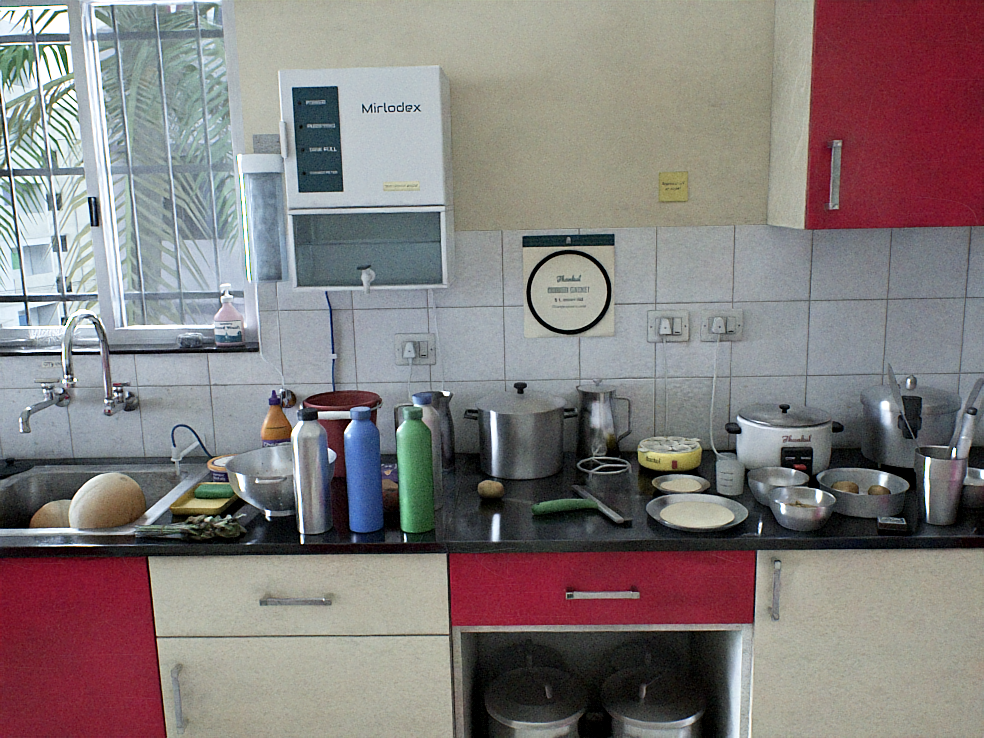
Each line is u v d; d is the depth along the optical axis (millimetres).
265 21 2247
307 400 2300
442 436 2264
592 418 2294
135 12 2342
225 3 2329
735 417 2404
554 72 2250
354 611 1880
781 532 1833
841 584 1837
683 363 2380
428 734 1930
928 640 1855
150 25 2348
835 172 1917
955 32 1891
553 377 2397
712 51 2230
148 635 1904
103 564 1876
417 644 1890
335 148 2056
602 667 2533
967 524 1853
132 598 1889
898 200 1961
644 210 2310
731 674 1995
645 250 2325
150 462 2424
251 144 2306
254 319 2489
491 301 2362
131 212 2444
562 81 2254
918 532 1816
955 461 1811
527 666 2343
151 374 2428
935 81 1911
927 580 1830
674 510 1948
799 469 2083
